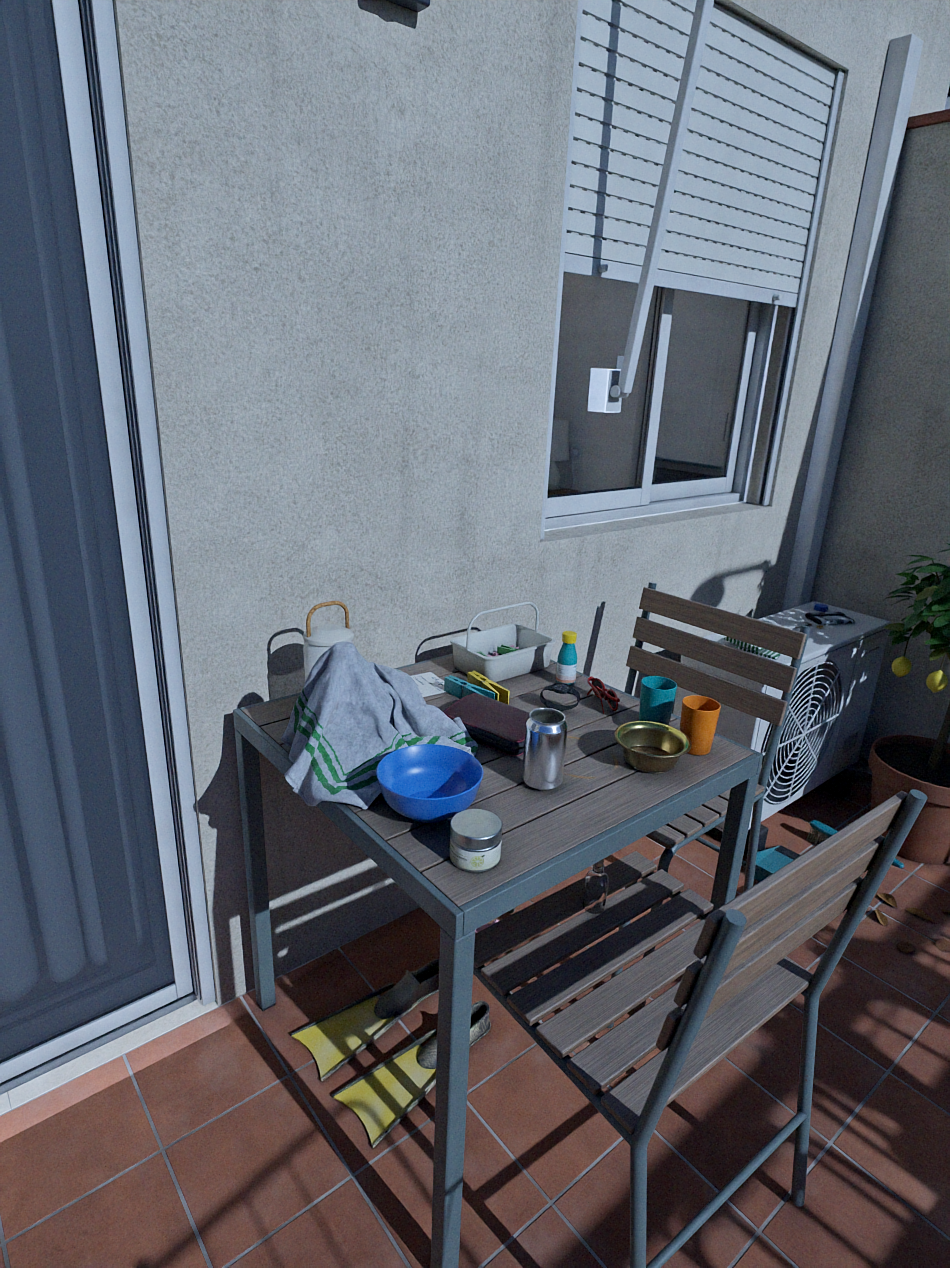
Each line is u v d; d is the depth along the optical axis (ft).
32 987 4.726
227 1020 5.296
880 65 7.203
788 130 6.736
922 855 7.301
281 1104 4.718
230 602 4.566
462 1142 3.504
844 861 3.311
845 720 8.035
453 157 4.648
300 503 4.670
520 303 5.301
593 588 6.741
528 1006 3.656
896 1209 4.267
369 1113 4.665
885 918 6.550
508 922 4.189
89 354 3.918
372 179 4.363
